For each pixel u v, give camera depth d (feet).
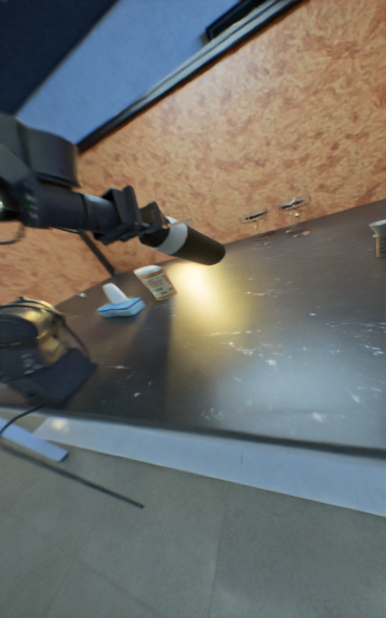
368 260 1.389
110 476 2.925
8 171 0.679
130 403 0.870
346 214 3.022
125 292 3.002
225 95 2.888
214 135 3.199
